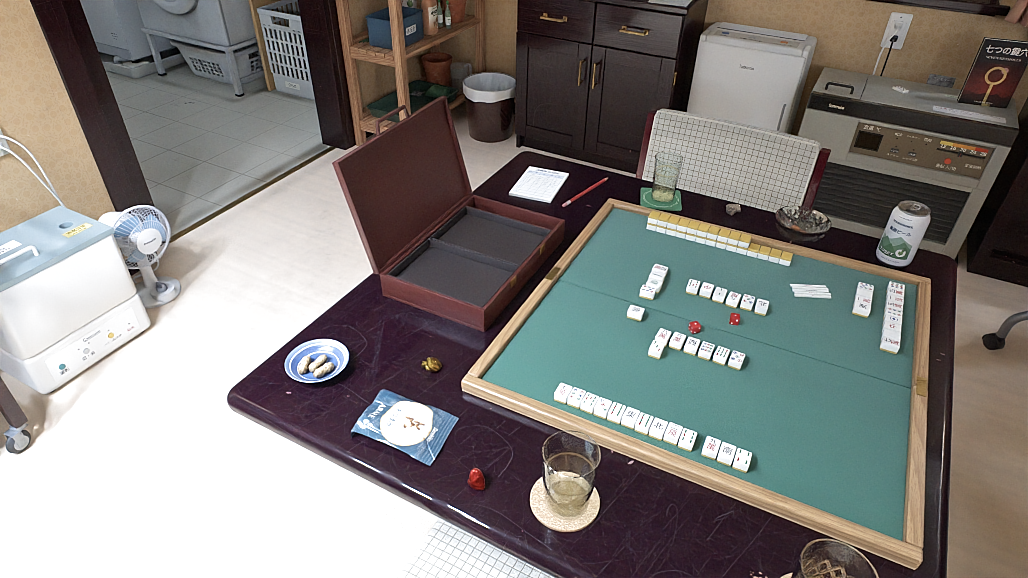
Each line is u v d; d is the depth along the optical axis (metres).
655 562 0.810
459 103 3.131
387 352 1.102
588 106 2.723
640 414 0.963
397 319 1.169
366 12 2.846
